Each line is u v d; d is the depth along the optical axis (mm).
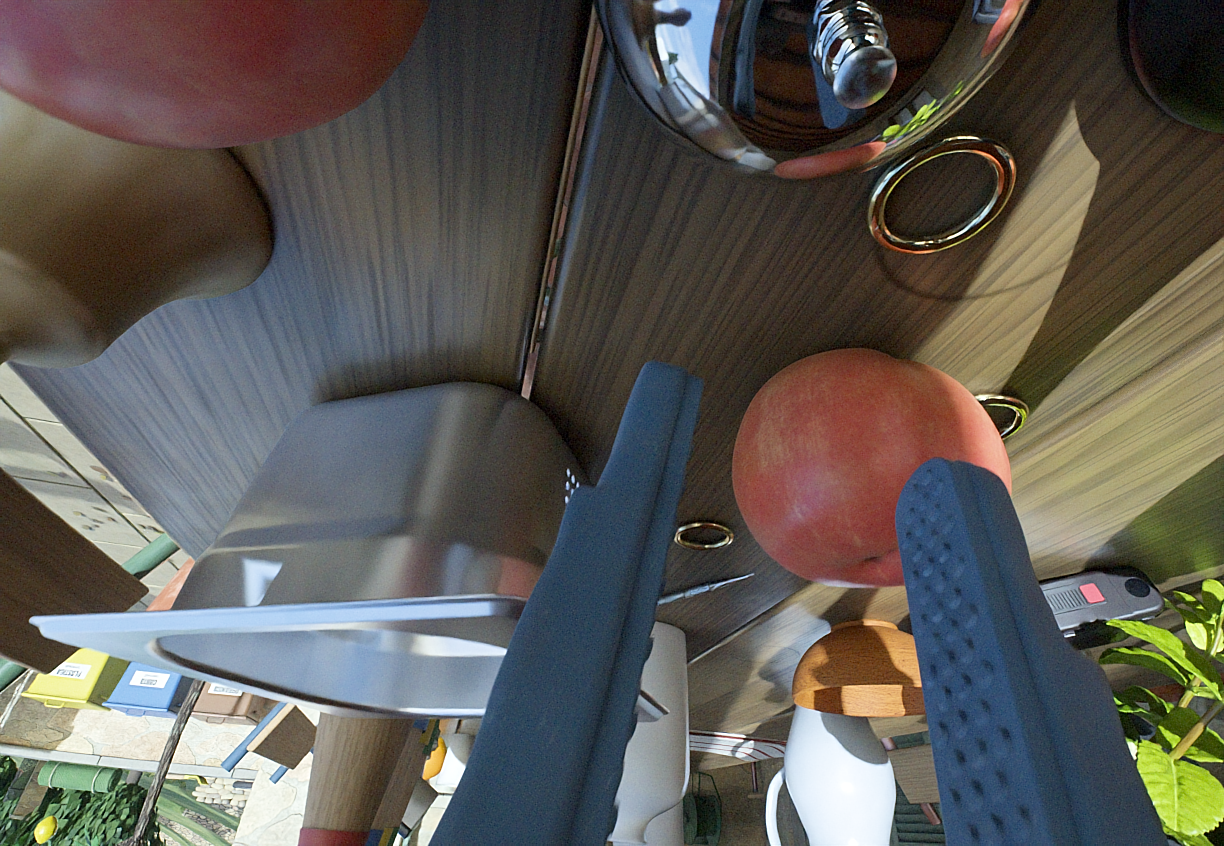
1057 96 132
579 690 56
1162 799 252
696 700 742
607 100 138
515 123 144
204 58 70
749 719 832
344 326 208
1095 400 217
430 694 282
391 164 155
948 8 81
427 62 134
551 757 52
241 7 65
